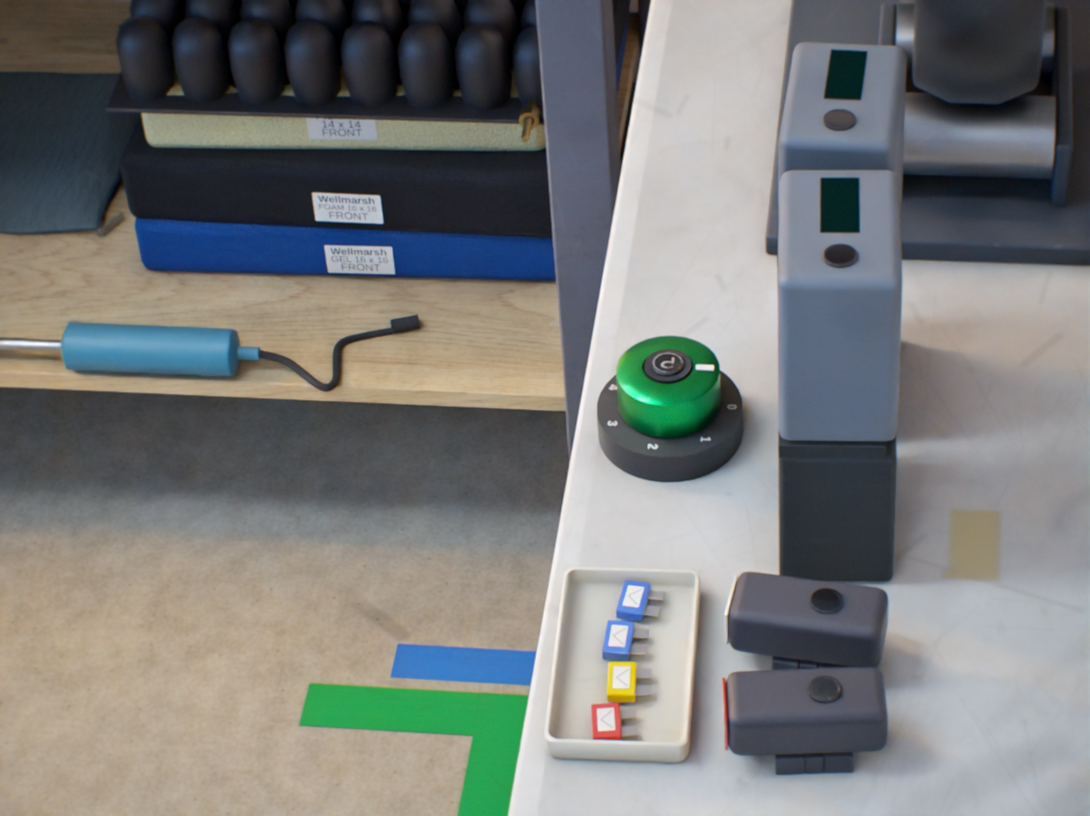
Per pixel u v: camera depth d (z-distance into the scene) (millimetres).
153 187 2409
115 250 2503
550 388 2330
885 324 1112
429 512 2557
